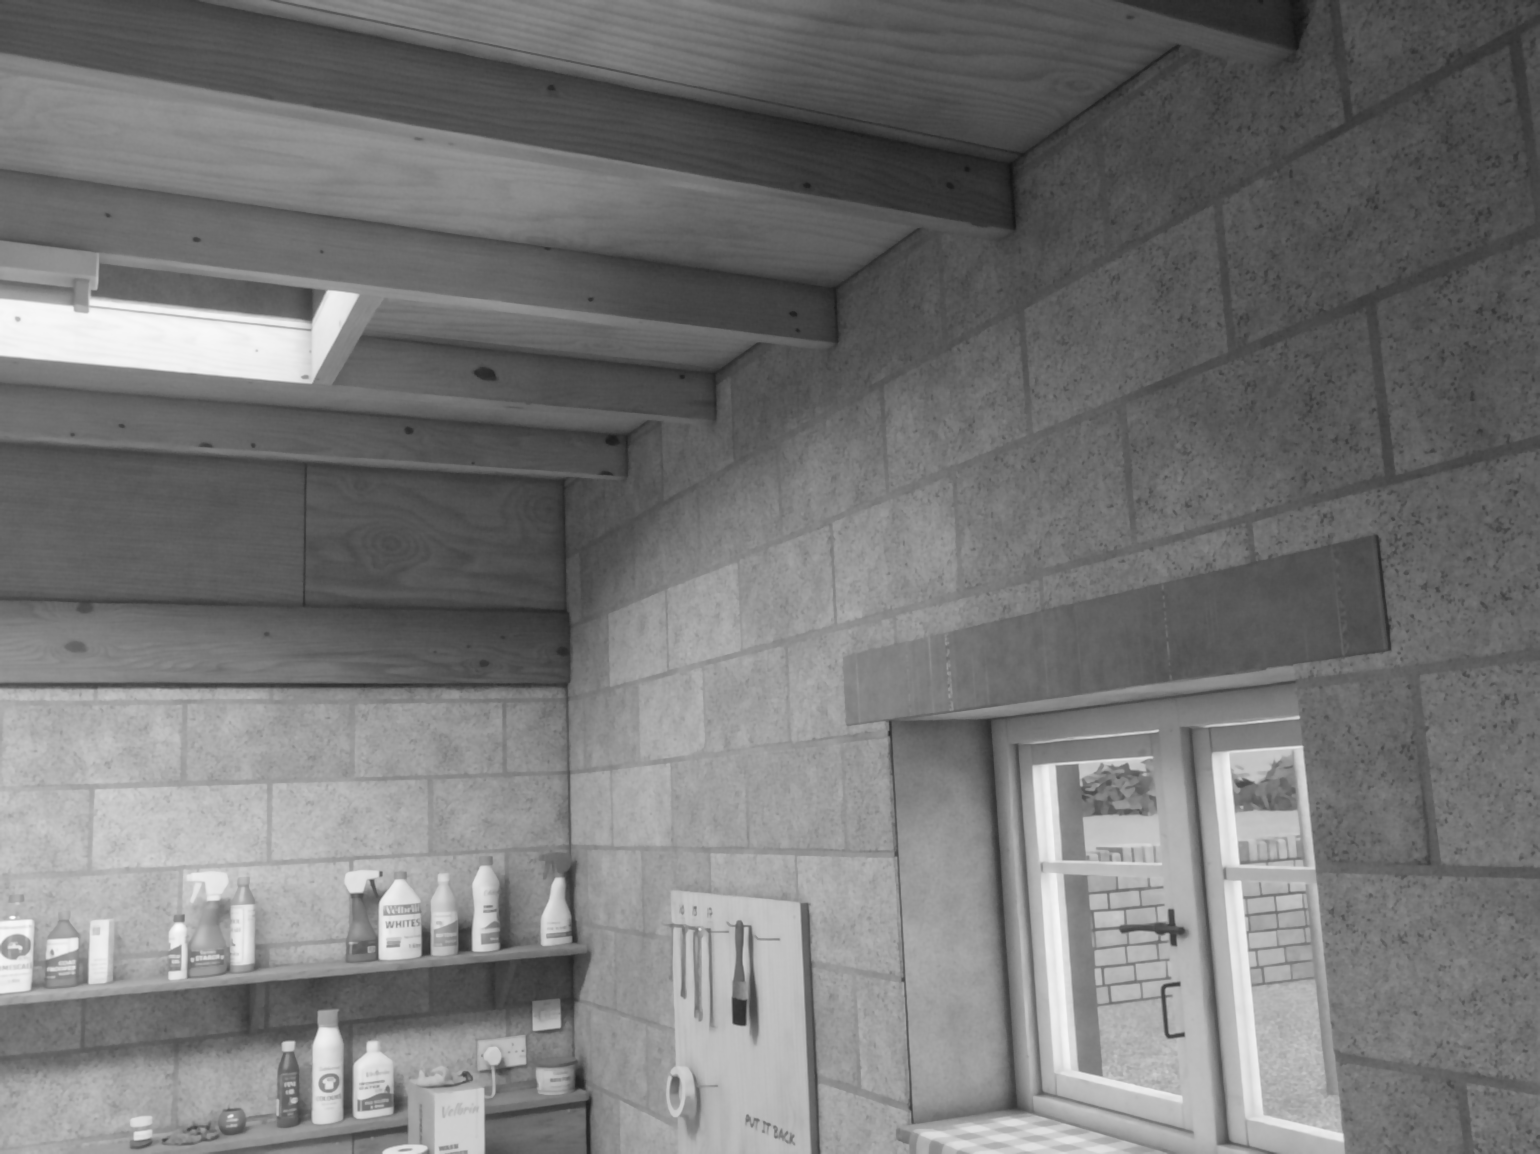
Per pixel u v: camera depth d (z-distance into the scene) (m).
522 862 4.219
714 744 3.360
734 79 2.048
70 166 2.228
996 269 2.388
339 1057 3.785
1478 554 1.547
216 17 1.804
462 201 2.416
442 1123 3.552
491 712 4.253
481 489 4.349
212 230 2.357
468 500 4.325
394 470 4.238
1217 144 1.928
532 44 1.932
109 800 3.753
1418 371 1.625
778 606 3.080
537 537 4.404
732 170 2.113
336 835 3.995
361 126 1.894
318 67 1.853
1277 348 1.819
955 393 2.485
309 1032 3.877
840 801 2.804
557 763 4.318
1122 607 2.064
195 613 3.892
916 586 2.579
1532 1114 1.467
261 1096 3.797
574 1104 4.011
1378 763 1.655
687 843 3.483
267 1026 3.834
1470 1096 1.532
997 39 1.970
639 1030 3.727
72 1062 3.615
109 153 2.191
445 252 2.534
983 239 2.426
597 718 4.113
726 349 3.259
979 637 2.386
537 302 2.597
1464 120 1.582
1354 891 1.680
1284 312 1.810
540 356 3.239
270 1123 3.786
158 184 2.303
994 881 2.705
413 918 3.919
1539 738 1.475
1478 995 1.528
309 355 3.003
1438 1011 1.571
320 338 2.892
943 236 2.540
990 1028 2.647
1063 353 2.216
